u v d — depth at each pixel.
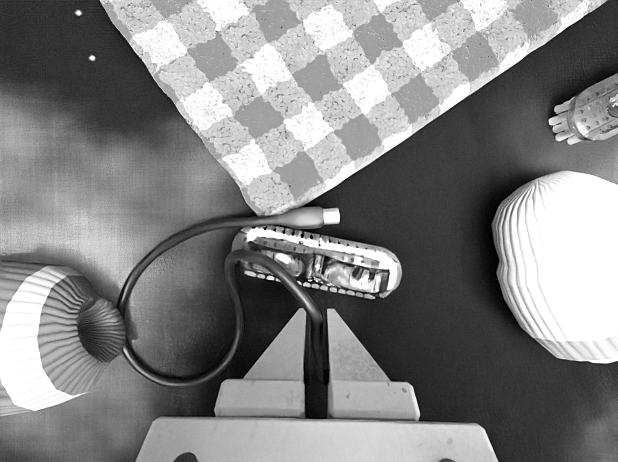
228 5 0.175
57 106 0.190
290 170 0.173
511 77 0.198
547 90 0.200
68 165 0.192
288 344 0.128
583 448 0.215
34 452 0.202
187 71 0.176
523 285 0.169
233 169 0.177
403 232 0.202
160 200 0.196
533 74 0.199
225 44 0.176
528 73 0.198
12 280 0.156
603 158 0.203
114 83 0.190
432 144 0.199
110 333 0.183
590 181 0.162
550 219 0.158
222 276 0.200
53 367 0.153
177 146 0.194
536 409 0.212
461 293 0.206
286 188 0.174
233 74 0.177
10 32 0.187
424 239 0.203
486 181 0.202
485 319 0.207
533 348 0.210
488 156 0.201
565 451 0.215
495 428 0.212
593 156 0.203
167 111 0.192
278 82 0.178
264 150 0.175
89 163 0.193
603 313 0.155
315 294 0.202
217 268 0.199
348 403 0.100
